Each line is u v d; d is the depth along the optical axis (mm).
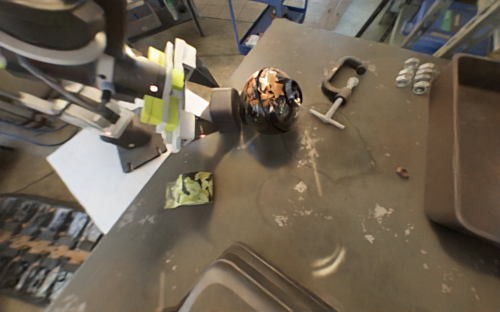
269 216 260
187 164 305
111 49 158
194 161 307
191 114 220
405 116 319
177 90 214
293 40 431
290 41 430
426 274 219
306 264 232
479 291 209
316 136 313
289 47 421
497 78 304
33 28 101
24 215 1041
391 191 264
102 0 126
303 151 302
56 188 1247
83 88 287
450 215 206
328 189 272
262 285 151
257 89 220
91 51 136
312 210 260
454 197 204
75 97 142
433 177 251
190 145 322
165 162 310
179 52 234
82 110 285
